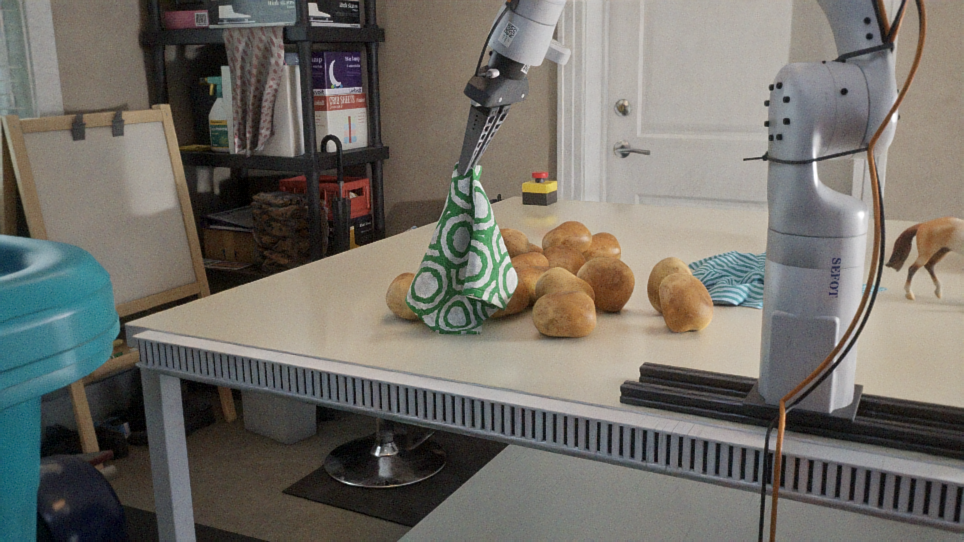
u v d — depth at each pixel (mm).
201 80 3499
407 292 1268
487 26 3156
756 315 1294
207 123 3477
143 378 1321
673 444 912
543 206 2253
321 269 1615
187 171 3580
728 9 2943
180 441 1354
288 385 1140
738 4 2925
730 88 2994
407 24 3304
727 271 1439
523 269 1346
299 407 3099
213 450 3058
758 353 1131
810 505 2155
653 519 2101
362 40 3219
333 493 2729
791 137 832
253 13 3088
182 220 3177
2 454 376
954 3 2486
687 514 2122
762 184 3011
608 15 3120
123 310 2926
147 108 3376
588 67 3038
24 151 2660
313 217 3114
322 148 3124
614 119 3202
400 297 1265
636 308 1339
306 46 2976
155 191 3082
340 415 3342
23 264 421
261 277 3264
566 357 1126
